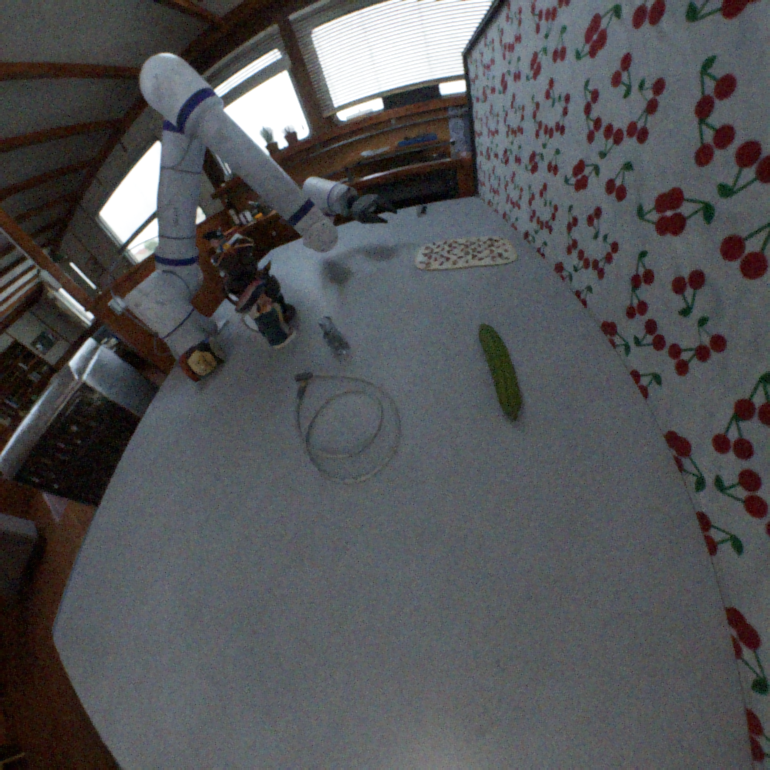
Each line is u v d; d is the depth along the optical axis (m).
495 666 0.131
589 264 0.334
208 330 0.659
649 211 0.178
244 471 0.337
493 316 0.418
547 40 0.182
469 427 0.300
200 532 0.279
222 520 0.288
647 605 0.117
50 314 2.220
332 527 0.259
